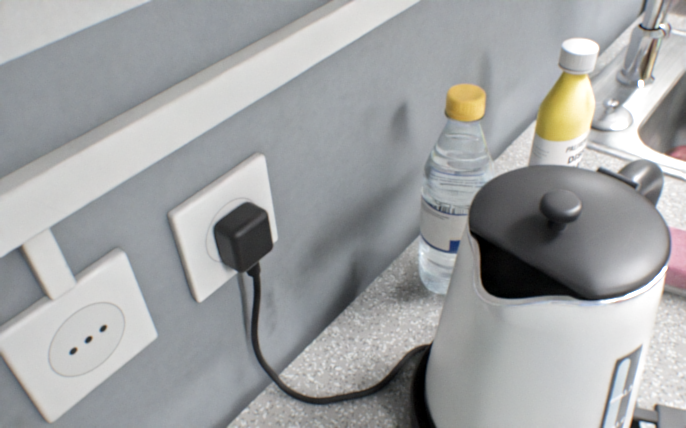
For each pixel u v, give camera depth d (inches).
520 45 29.48
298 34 15.98
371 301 24.46
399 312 23.97
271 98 17.04
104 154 12.76
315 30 16.43
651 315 14.41
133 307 15.56
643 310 13.92
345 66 19.14
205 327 18.77
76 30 11.91
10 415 14.28
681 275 23.24
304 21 16.42
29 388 14.00
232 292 19.14
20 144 11.91
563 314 13.55
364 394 21.00
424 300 24.35
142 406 17.89
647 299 13.80
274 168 18.36
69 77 12.15
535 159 25.40
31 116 11.86
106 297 14.72
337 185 21.50
